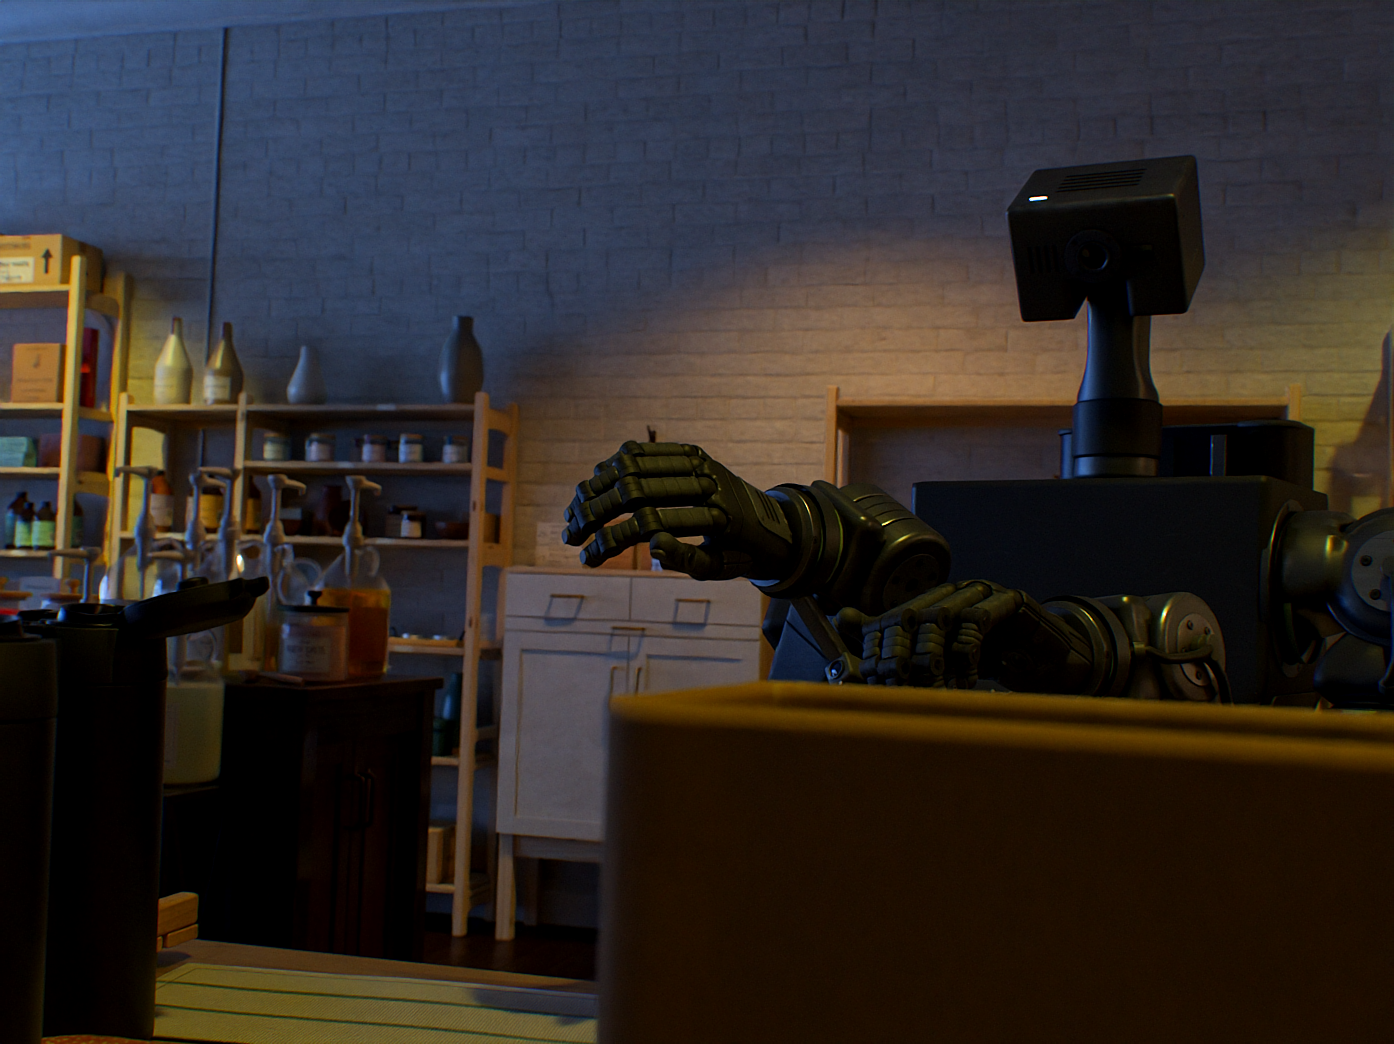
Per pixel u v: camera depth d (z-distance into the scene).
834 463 4.692
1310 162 4.666
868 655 0.791
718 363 5.128
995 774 0.259
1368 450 4.575
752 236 5.123
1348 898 0.238
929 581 0.919
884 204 5.010
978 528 1.168
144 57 5.801
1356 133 4.636
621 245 5.246
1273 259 4.678
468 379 5.135
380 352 5.465
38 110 5.916
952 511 1.181
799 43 5.119
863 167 5.038
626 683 4.814
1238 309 4.697
